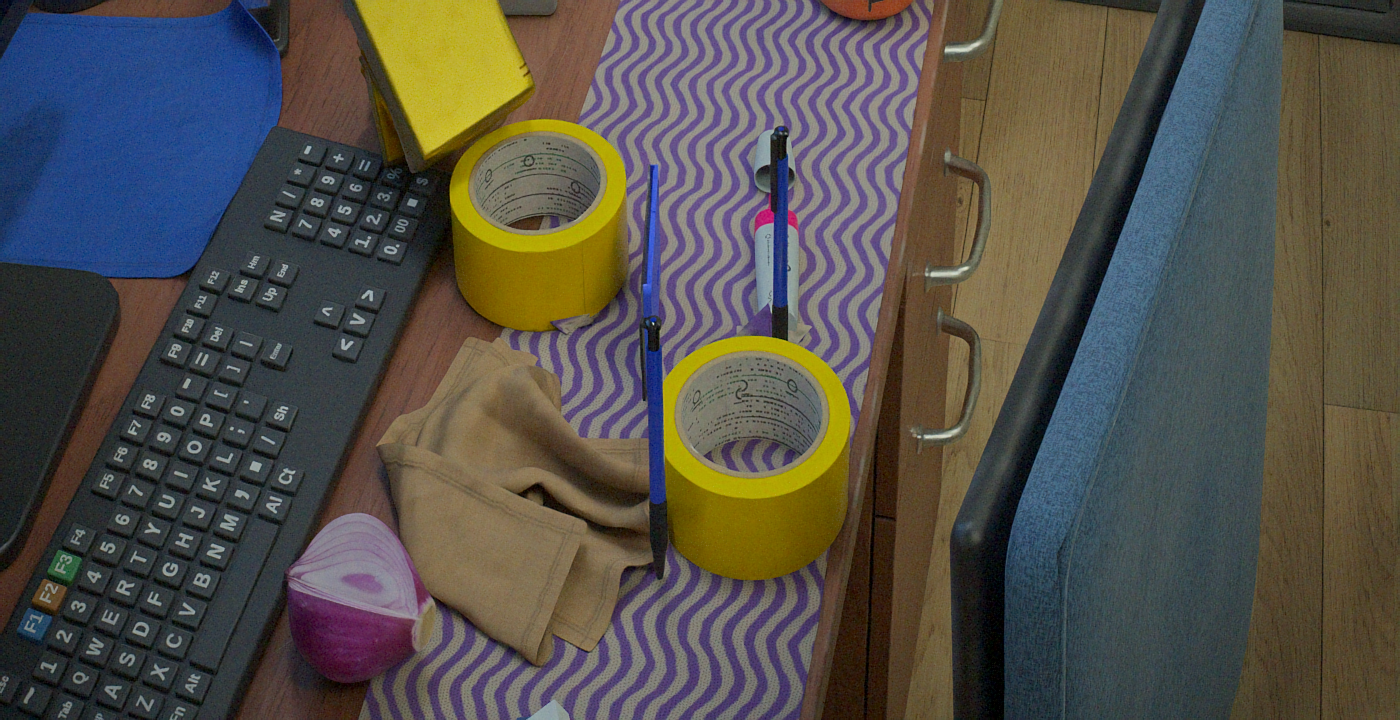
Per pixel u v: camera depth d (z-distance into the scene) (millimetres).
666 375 1330
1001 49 2886
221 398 1295
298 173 1438
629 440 1290
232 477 1256
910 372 1778
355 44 1577
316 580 1166
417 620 1139
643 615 1197
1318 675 2130
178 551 1211
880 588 1810
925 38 1559
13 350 1340
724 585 1211
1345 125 2747
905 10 1583
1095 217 1062
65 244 1429
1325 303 2517
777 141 1245
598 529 1239
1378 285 2533
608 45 1566
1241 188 1120
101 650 1157
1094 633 935
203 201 1457
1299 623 2180
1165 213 1028
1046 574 894
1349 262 2565
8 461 1272
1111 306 985
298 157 1450
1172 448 1053
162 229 1437
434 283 1396
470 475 1235
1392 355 2449
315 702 1160
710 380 1262
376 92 1437
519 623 1183
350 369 1322
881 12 1561
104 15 1612
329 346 1335
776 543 1202
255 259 1379
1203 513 1157
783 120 1499
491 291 1357
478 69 1379
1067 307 1019
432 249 1401
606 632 1190
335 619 1126
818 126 1493
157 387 1302
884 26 1571
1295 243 2594
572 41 1572
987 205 1896
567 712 1151
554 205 1433
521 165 1418
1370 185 2662
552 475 1239
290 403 1300
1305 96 2793
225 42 1573
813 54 1551
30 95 1543
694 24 1580
